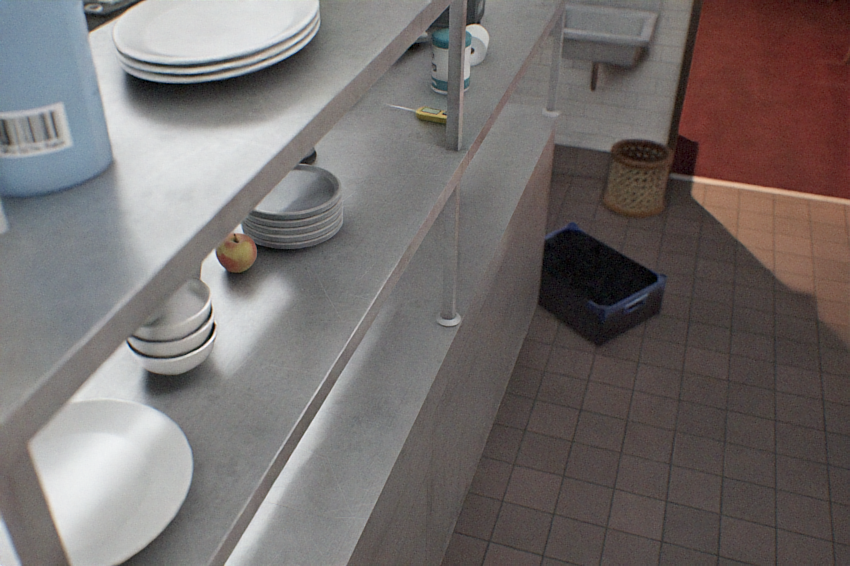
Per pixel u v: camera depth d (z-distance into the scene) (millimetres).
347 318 1239
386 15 1219
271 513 1475
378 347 1837
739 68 5581
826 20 6359
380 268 1342
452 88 1600
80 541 908
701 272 3687
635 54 3615
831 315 3446
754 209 4121
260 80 1024
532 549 2521
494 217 2275
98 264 707
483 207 2317
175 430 1023
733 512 2636
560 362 3203
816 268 3716
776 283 3624
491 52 2101
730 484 2727
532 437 2889
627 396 3055
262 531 1444
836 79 5440
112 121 929
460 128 1652
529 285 2972
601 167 4318
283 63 1069
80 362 628
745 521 2609
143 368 1148
